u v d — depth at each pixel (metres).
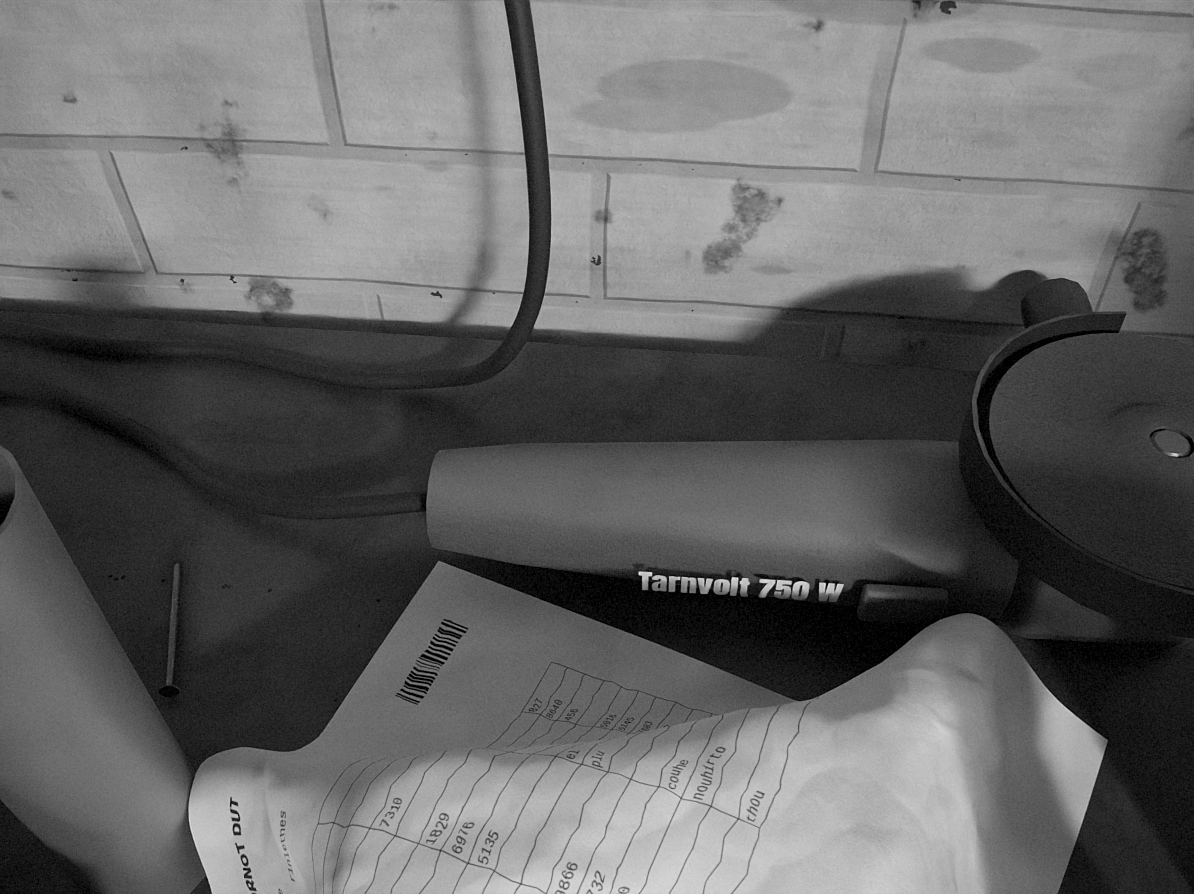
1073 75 0.410
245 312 0.544
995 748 0.319
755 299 0.504
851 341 0.516
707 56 0.421
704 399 0.470
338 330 0.546
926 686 0.306
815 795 0.265
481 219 0.488
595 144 0.455
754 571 0.367
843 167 0.450
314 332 0.504
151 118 0.468
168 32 0.437
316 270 0.520
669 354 0.490
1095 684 0.369
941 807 0.282
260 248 0.514
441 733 0.353
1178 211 0.446
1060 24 0.396
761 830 0.258
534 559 0.382
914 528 0.353
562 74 0.433
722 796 0.264
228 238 0.511
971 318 0.498
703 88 0.431
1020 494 0.332
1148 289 0.476
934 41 0.407
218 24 0.433
